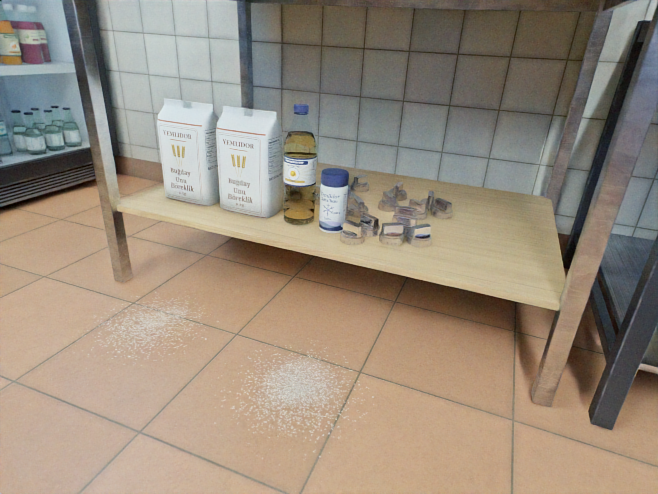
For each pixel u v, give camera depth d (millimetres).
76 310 1077
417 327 1081
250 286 1215
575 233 1358
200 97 1746
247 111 1035
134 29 1742
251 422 795
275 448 748
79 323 1032
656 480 736
